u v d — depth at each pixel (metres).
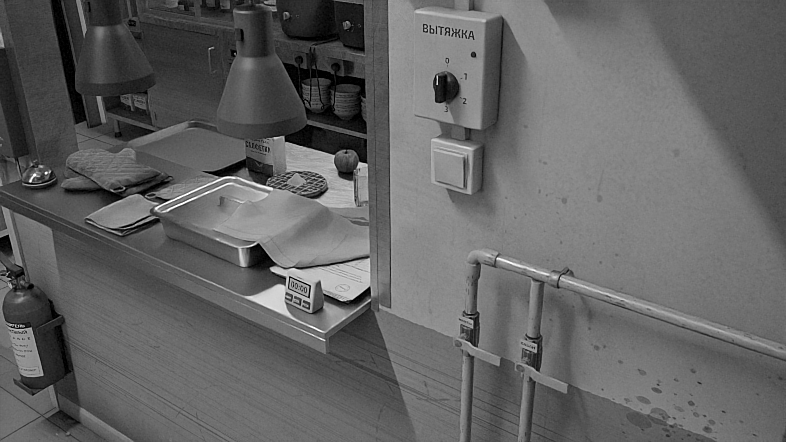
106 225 1.839
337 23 3.719
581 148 1.150
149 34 4.509
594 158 1.143
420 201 1.376
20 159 2.218
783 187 0.999
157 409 2.277
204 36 4.230
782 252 1.030
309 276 1.505
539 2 1.106
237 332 1.877
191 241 1.741
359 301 1.545
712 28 0.980
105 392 2.448
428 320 1.472
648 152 1.090
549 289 1.278
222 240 1.642
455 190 1.277
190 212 1.777
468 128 1.253
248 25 1.511
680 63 1.020
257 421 1.970
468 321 1.327
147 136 2.590
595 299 1.232
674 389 1.206
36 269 2.421
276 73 1.557
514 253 1.294
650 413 1.249
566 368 1.317
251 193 1.870
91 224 1.863
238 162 2.377
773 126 0.979
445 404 1.529
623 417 1.283
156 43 4.500
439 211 1.358
